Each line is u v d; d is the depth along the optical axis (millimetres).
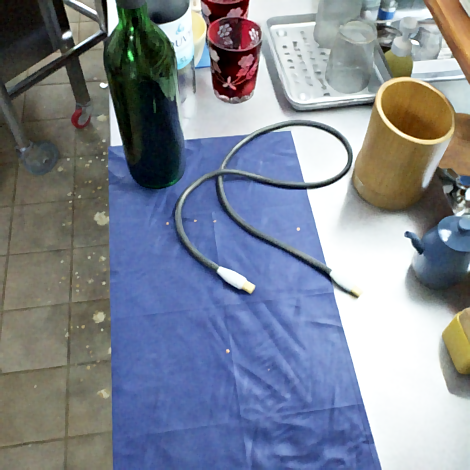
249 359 579
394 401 560
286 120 779
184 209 685
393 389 567
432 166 638
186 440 531
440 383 572
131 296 616
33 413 1476
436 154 616
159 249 652
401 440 539
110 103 789
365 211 694
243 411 548
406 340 597
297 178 719
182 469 517
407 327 606
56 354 1569
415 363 583
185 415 545
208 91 808
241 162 731
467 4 626
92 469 1402
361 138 764
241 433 537
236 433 536
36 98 2147
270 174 721
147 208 685
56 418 1471
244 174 707
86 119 2043
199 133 760
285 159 737
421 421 549
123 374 566
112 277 629
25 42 1684
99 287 1693
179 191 701
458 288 635
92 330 1614
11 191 1890
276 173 722
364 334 600
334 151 749
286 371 573
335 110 794
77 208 1859
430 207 700
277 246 659
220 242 660
